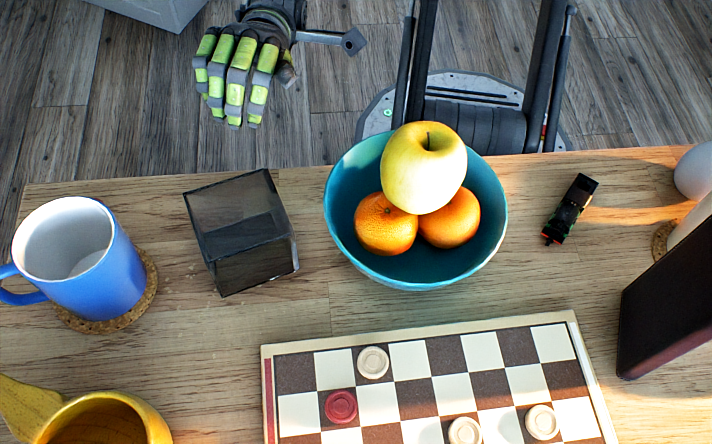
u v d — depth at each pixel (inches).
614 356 20.24
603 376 19.85
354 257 20.67
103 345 19.53
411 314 20.67
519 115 45.36
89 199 17.96
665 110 66.09
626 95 67.01
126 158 58.85
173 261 21.27
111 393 15.73
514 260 22.01
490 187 21.20
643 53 70.84
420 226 20.21
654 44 71.79
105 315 19.17
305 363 19.13
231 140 60.72
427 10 43.10
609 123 64.64
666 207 23.65
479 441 17.84
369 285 21.17
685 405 19.48
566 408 18.80
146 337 19.75
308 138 61.36
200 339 19.81
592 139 63.30
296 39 25.35
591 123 64.50
